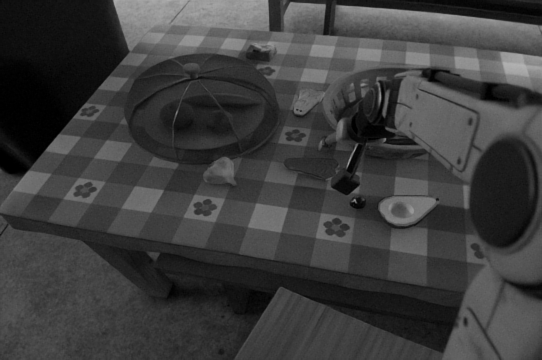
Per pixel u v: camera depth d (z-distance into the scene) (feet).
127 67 3.407
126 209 2.418
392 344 1.864
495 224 0.364
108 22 4.563
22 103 4.083
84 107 3.075
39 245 4.987
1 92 3.856
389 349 1.849
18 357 4.055
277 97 3.068
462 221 2.270
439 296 2.089
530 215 0.318
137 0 9.327
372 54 3.389
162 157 2.654
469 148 0.566
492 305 0.434
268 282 3.094
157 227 2.323
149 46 3.612
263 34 3.668
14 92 3.925
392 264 2.113
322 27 8.139
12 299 4.506
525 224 0.322
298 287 3.059
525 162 0.328
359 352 1.847
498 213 0.359
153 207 2.419
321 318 1.959
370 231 2.249
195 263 3.226
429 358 1.811
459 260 2.113
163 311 4.374
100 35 4.514
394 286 2.107
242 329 4.214
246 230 2.284
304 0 7.992
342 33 7.960
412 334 4.109
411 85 0.900
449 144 0.642
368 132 1.338
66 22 3.955
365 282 2.139
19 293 4.556
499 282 0.425
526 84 3.063
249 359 1.846
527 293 0.380
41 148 4.742
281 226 2.292
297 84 3.163
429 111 0.757
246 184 2.510
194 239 2.259
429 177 2.490
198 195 2.466
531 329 0.351
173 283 4.586
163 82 2.589
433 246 2.173
